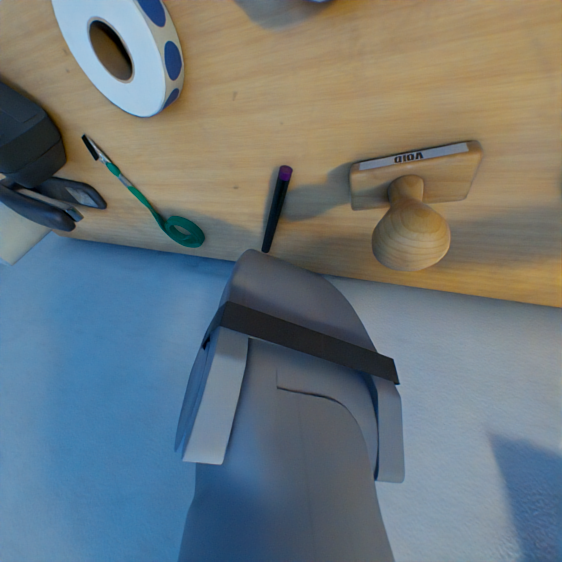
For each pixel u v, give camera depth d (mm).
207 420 62
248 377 72
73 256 412
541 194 120
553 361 170
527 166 112
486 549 126
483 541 128
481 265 170
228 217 222
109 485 183
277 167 158
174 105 146
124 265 361
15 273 420
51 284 373
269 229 202
